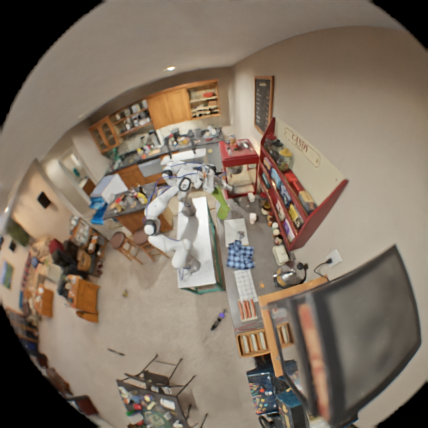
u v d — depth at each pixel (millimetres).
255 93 1138
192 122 2701
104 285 1752
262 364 734
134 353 1107
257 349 721
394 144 202
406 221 211
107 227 2591
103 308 1472
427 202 130
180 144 2729
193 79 1915
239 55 921
